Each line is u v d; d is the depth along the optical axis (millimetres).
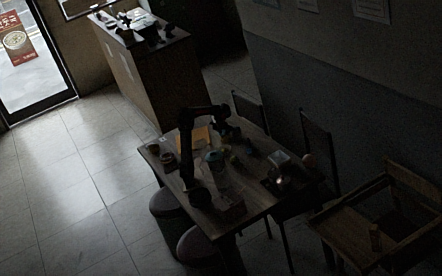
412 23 2090
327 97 3017
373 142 2783
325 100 3056
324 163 3480
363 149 2916
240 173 2834
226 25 6432
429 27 2014
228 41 6570
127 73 4963
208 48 6478
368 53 2457
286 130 3821
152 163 3187
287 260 3007
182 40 4468
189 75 4624
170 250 3408
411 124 2403
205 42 6388
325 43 2767
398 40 2217
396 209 2588
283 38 3186
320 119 3231
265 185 2673
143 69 4404
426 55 2102
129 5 6261
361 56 2520
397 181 2744
